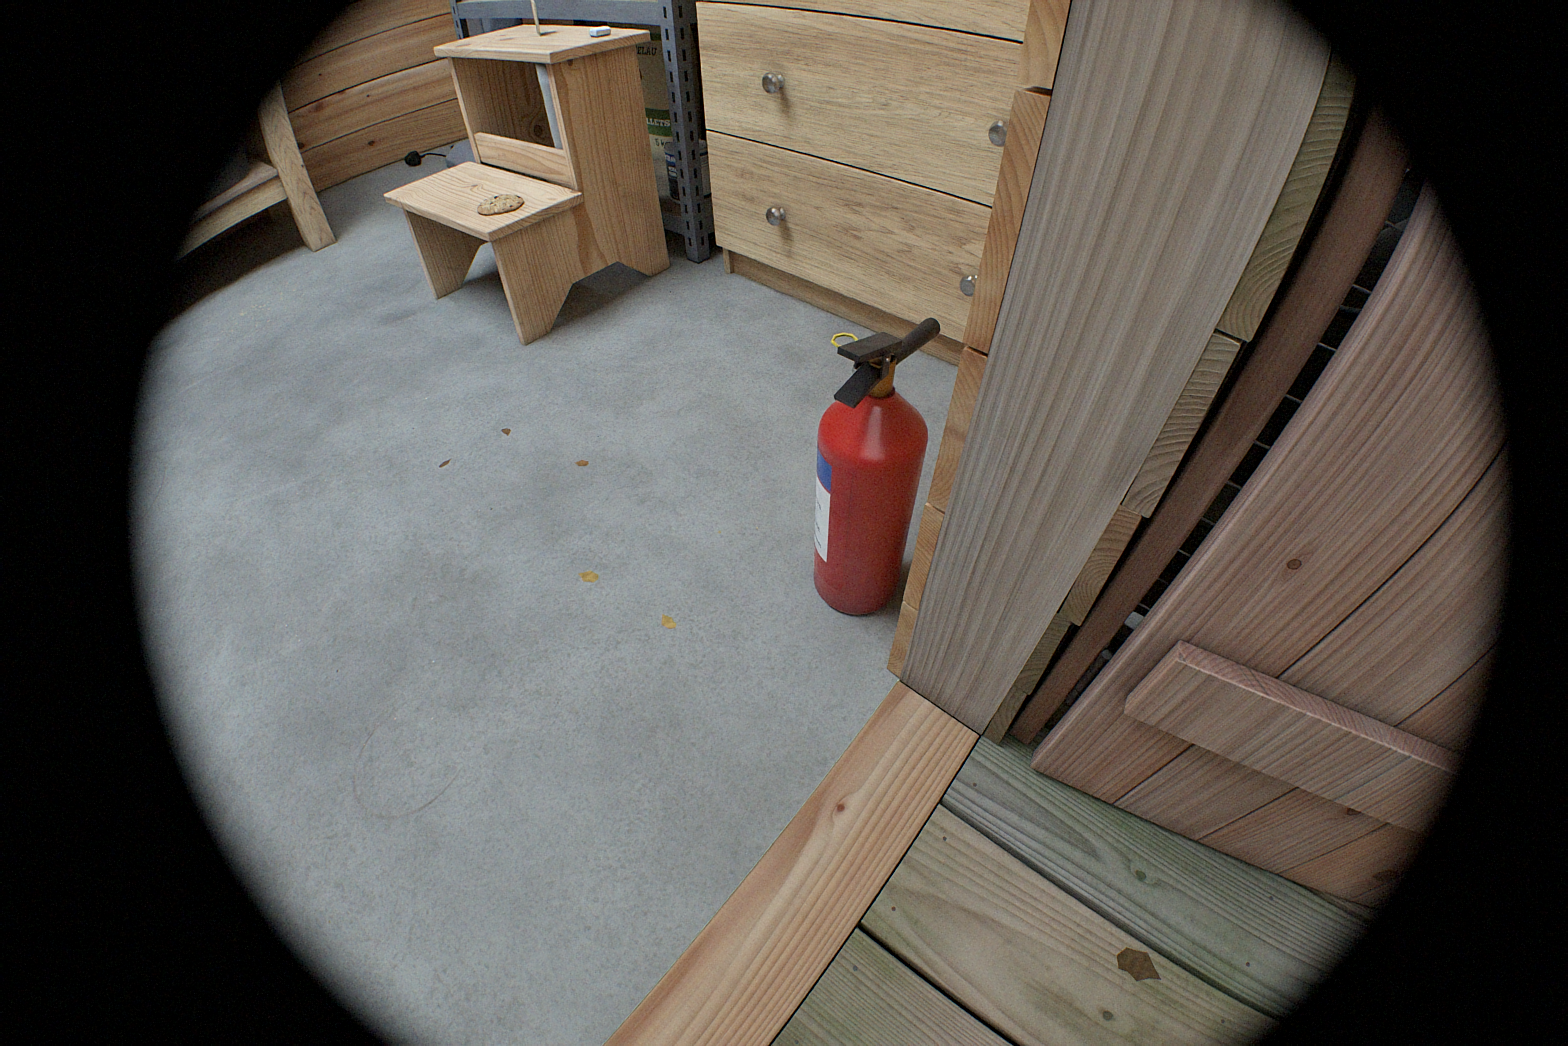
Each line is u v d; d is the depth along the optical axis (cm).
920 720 66.1
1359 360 23.4
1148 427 32.5
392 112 184.8
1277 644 35.6
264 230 160.0
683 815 58.7
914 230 96.9
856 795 60.6
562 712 65.4
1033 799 60.6
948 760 63.2
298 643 69.1
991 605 50.6
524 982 47.8
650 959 49.9
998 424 39.0
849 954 50.9
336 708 63.8
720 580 78.0
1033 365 34.9
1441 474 24.1
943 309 102.6
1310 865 49.5
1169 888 54.3
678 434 97.0
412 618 72.5
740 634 72.7
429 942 49.1
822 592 74.5
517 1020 45.6
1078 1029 46.4
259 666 66.5
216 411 100.0
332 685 65.7
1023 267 31.7
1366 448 25.5
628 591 76.5
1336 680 34.9
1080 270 29.9
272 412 99.6
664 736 64.1
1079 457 36.6
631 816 58.4
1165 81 22.5
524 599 75.1
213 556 77.3
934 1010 47.8
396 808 57.1
